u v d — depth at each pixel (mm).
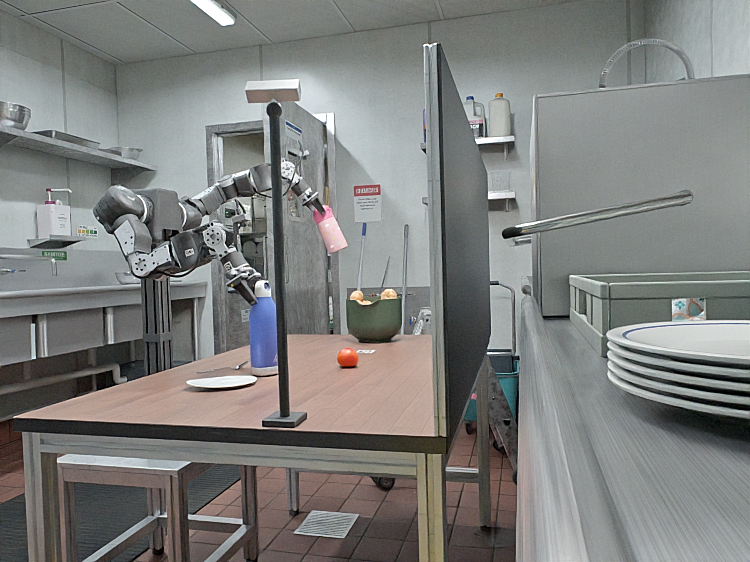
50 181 3709
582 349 829
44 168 3665
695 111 1209
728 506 294
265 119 3076
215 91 4127
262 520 2228
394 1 3420
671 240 1231
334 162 3907
